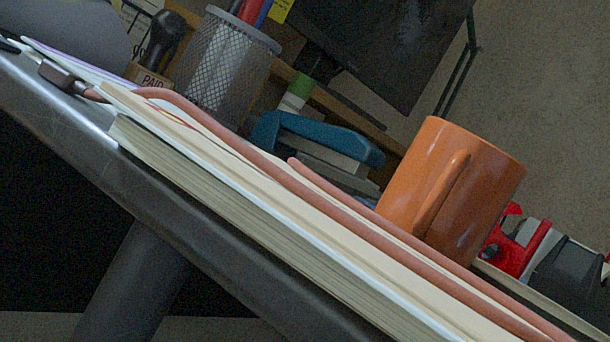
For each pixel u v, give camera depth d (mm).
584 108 1755
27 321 1034
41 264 862
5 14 454
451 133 465
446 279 251
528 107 1821
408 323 231
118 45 529
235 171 259
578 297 643
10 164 755
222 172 262
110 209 908
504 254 673
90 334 365
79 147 318
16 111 344
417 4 1104
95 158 312
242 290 263
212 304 1221
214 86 630
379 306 236
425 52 1198
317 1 917
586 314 654
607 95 1735
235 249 267
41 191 806
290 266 259
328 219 269
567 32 1811
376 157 566
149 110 289
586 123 1746
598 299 658
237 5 672
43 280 878
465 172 459
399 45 1123
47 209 826
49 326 1076
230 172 260
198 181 277
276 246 257
